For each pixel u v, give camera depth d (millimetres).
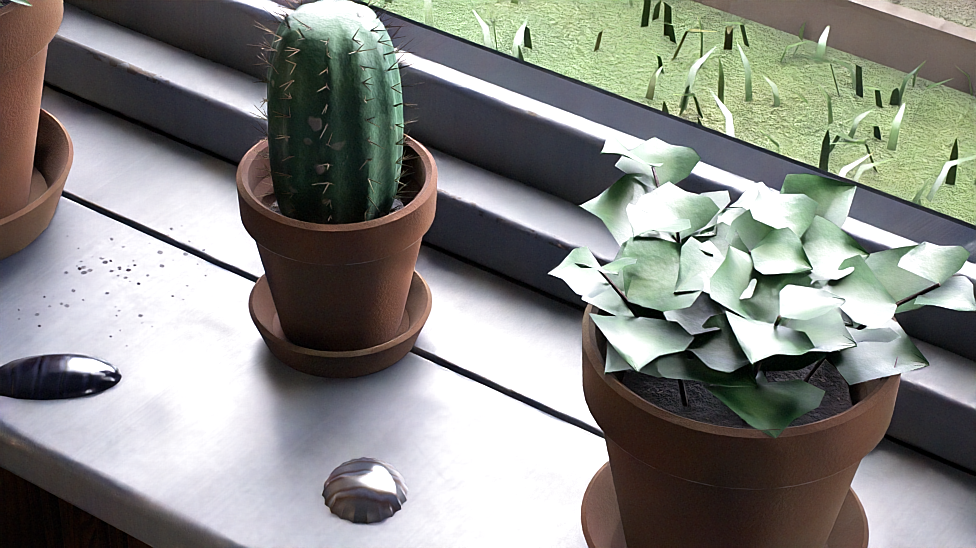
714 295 750
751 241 793
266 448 906
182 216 1036
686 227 779
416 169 940
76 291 989
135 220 1033
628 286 769
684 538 797
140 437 911
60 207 1040
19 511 1183
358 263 901
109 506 892
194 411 924
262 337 950
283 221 894
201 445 907
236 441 909
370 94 878
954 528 874
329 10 882
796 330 741
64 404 927
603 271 742
